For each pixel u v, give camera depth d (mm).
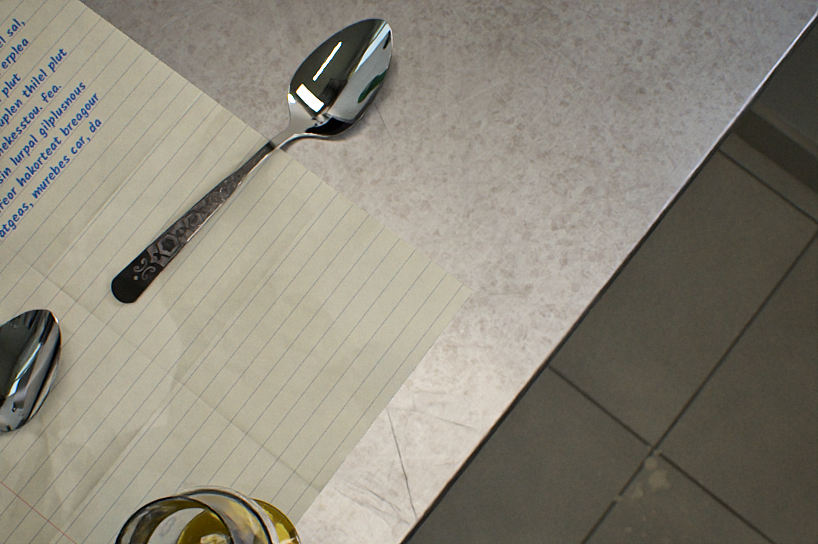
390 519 403
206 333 417
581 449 1305
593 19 445
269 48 442
